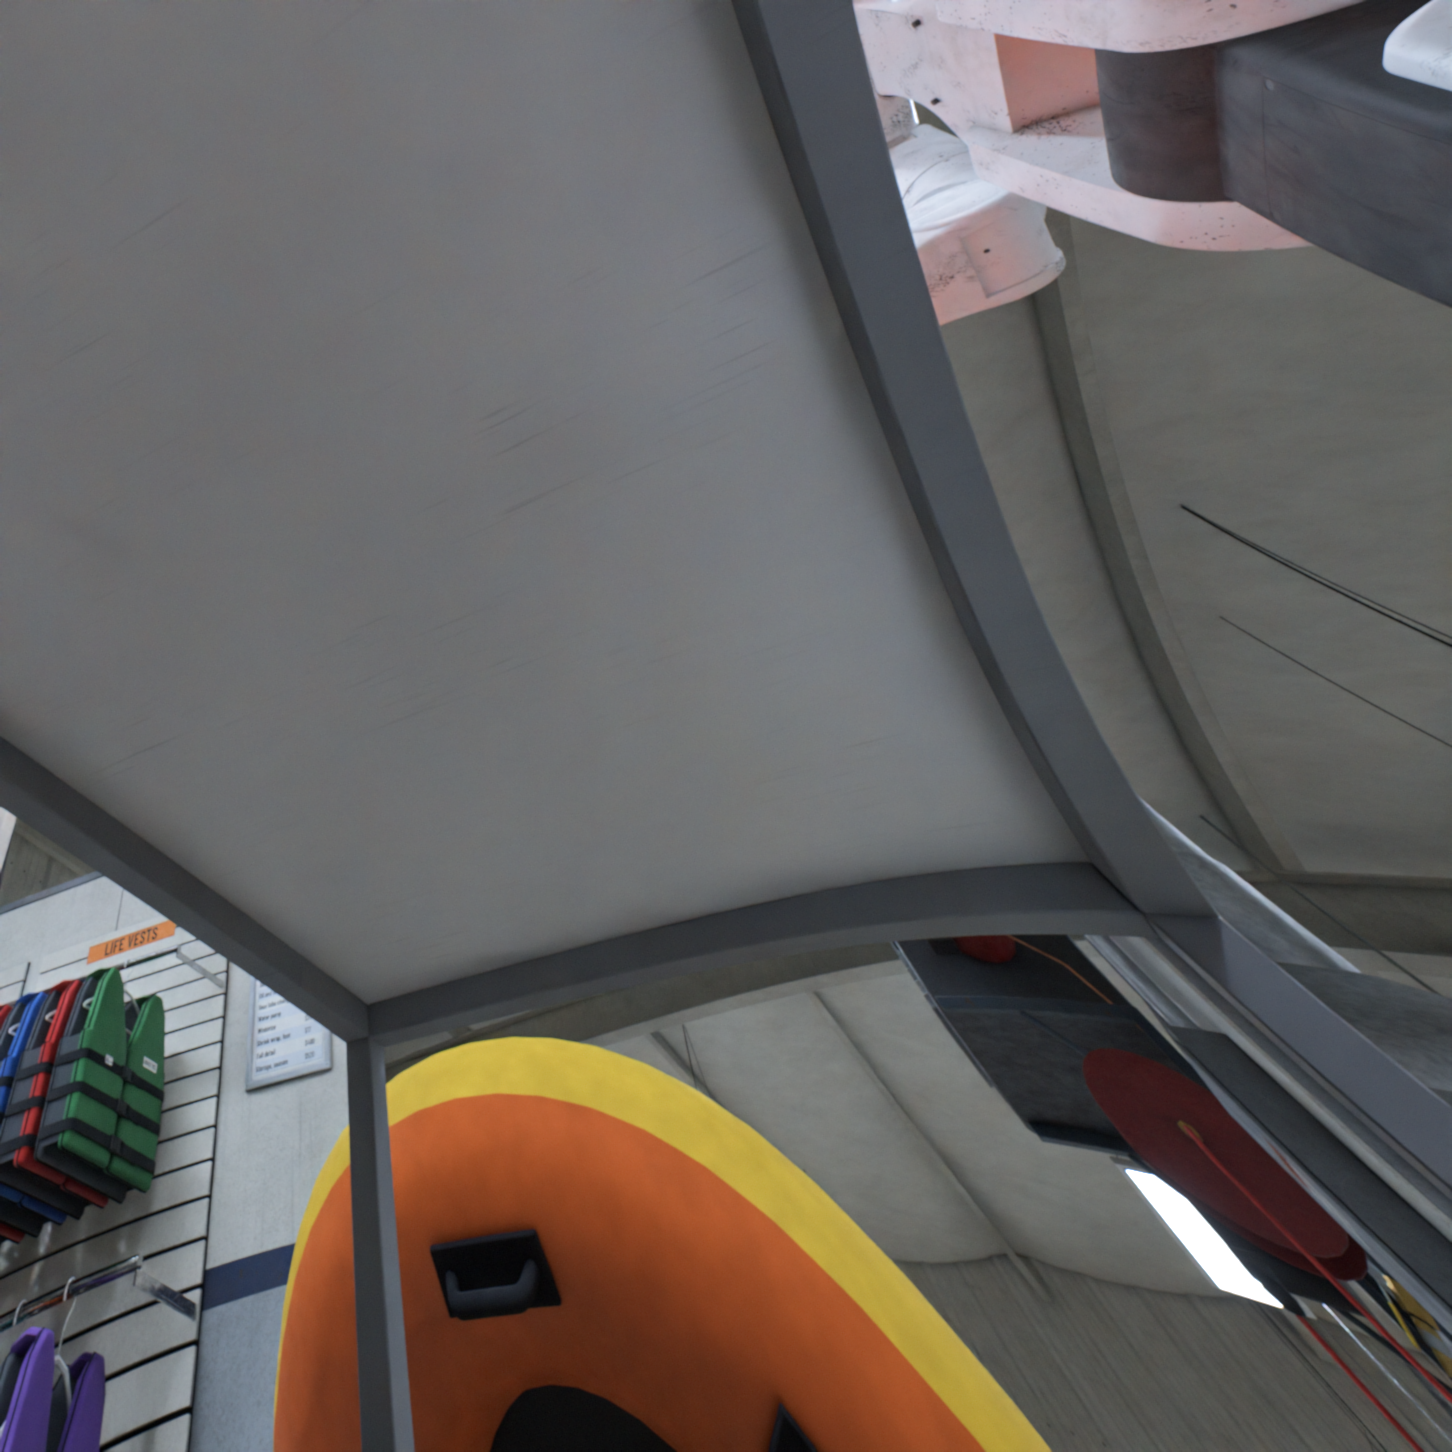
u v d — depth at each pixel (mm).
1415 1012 3630
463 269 521
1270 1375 10640
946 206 826
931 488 572
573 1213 1628
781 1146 10445
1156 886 801
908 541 643
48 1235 3205
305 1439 1803
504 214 501
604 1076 1740
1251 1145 4106
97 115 472
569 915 959
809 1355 1538
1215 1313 10797
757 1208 1606
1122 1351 10814
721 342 549
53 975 3906
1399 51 502
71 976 3847
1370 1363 10597
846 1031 9315
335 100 466
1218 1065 3537
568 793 830
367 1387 894
